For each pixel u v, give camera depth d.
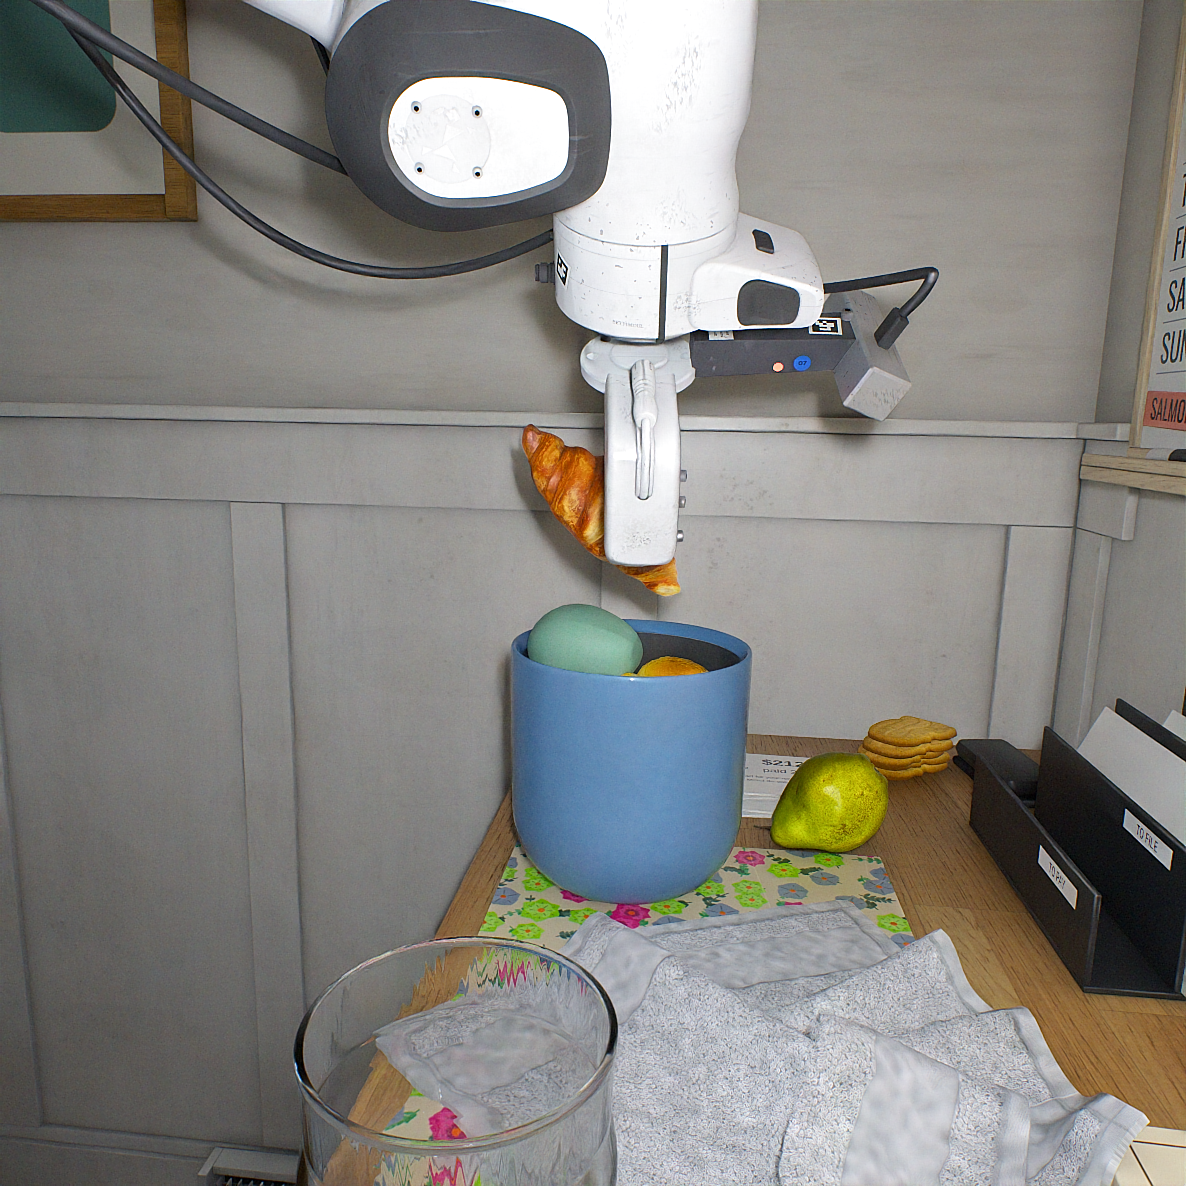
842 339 0.471
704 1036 0.449
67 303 1.037
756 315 0.441
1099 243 0.909
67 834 1.160
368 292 0.997
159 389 1.043
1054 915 0.559
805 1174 0.356
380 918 1.132
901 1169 0.374
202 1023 1.188
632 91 0.362
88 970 1.193
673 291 0.422
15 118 0.986
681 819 0.558
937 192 0.917
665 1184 0.375
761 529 0.995
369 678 1.077
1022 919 0.593
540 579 1.032
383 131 0.353
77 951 1.190
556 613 0.603
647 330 0.435
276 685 1.081
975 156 0.907
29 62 0.974
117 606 1.096
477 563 1.037
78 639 1.109
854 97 0.909
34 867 1.174
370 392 1.016
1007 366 0.938
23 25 0.967
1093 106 0.888
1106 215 0.903
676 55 0.353
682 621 1.023
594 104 0.357
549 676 0.554
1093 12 0.873
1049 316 0.926
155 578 1.084
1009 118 0.898
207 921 1.160
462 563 1.039
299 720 1.096
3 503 1.088
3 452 1.066
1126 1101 0.435
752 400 0.972
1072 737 0.936
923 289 0.448
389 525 1.040
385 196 0.377
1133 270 0.867
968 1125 0.391
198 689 1.104
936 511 0.961
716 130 0.379
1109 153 0.893
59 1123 1.242
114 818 1.148
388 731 1.086
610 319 0.434
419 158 0.361
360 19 0.342
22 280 1.038
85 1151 1.230
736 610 1.014
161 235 1.011
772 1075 0.417
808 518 0.978
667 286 0.420
